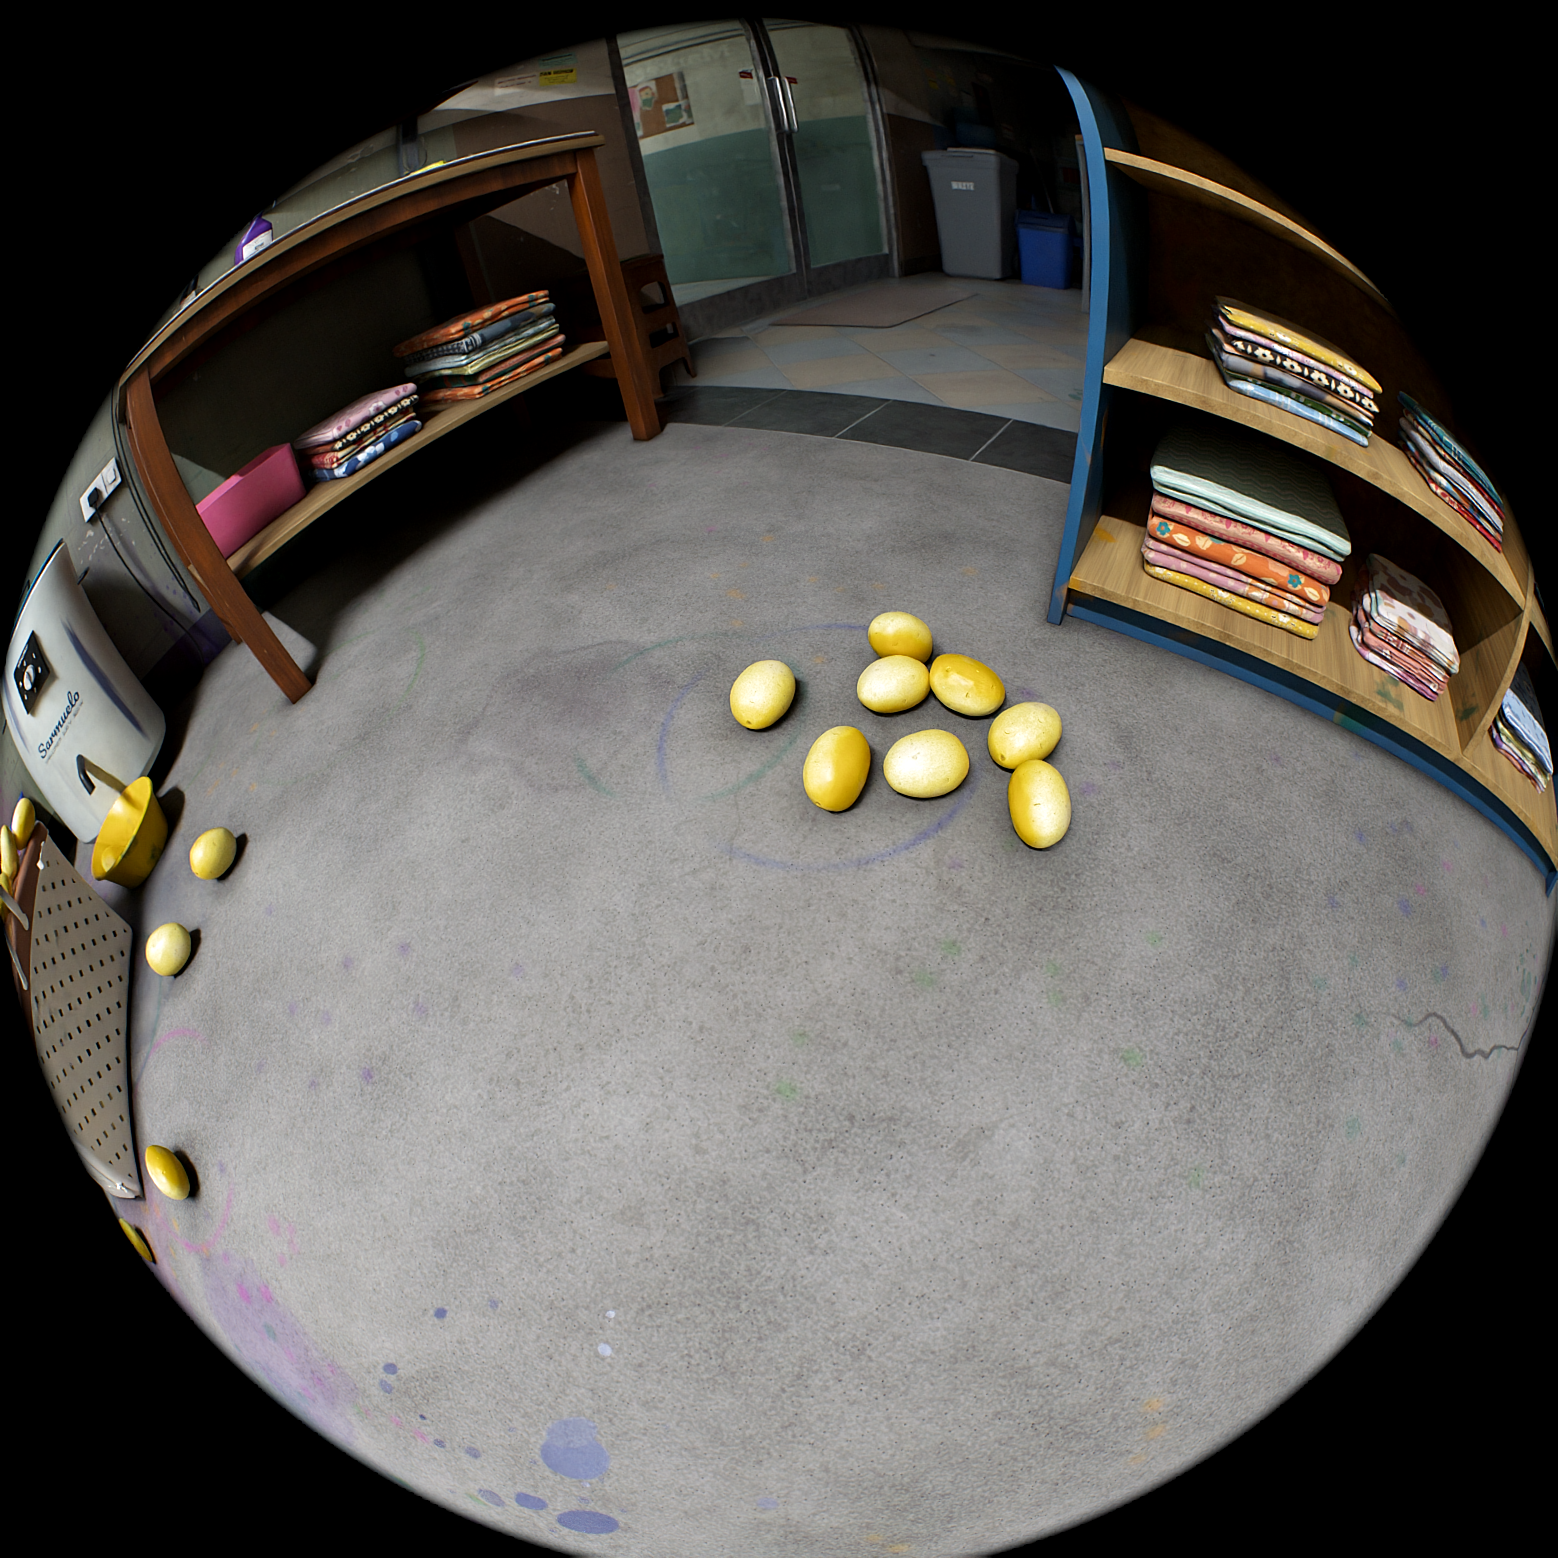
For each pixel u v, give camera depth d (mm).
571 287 1321
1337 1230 288
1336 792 542
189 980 579
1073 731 642
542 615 912
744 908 567
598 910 584
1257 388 428
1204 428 662
